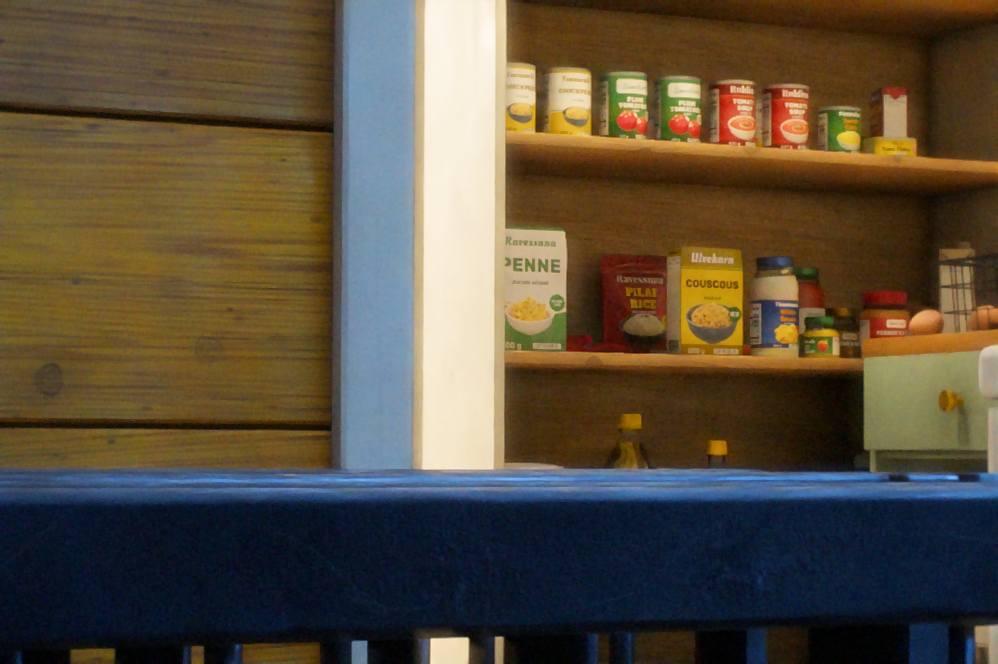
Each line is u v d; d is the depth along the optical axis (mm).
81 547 321
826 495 369
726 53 4367
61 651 414
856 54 4481
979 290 4396
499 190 3758
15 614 317
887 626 379
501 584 346
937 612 376
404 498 340
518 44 4196
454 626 342
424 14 4000
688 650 4285
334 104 1636
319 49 1635
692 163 4021
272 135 1619
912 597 374
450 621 342
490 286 3759
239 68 1611
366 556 337
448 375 3885
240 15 1613
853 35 4480
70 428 1570
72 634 320
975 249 4409
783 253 4399
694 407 4310
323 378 1627
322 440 1624
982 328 3883
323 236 1631
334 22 1640
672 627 357
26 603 317
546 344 3847
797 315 4038
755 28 4394
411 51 1642
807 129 4062
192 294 1592
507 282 3827
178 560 326
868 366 3926
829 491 370
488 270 3766
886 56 4508
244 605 330
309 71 1631
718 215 4346
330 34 1639
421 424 3971
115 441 1565
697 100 3973
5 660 547
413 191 1640
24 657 413
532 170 4128
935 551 376
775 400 4379
